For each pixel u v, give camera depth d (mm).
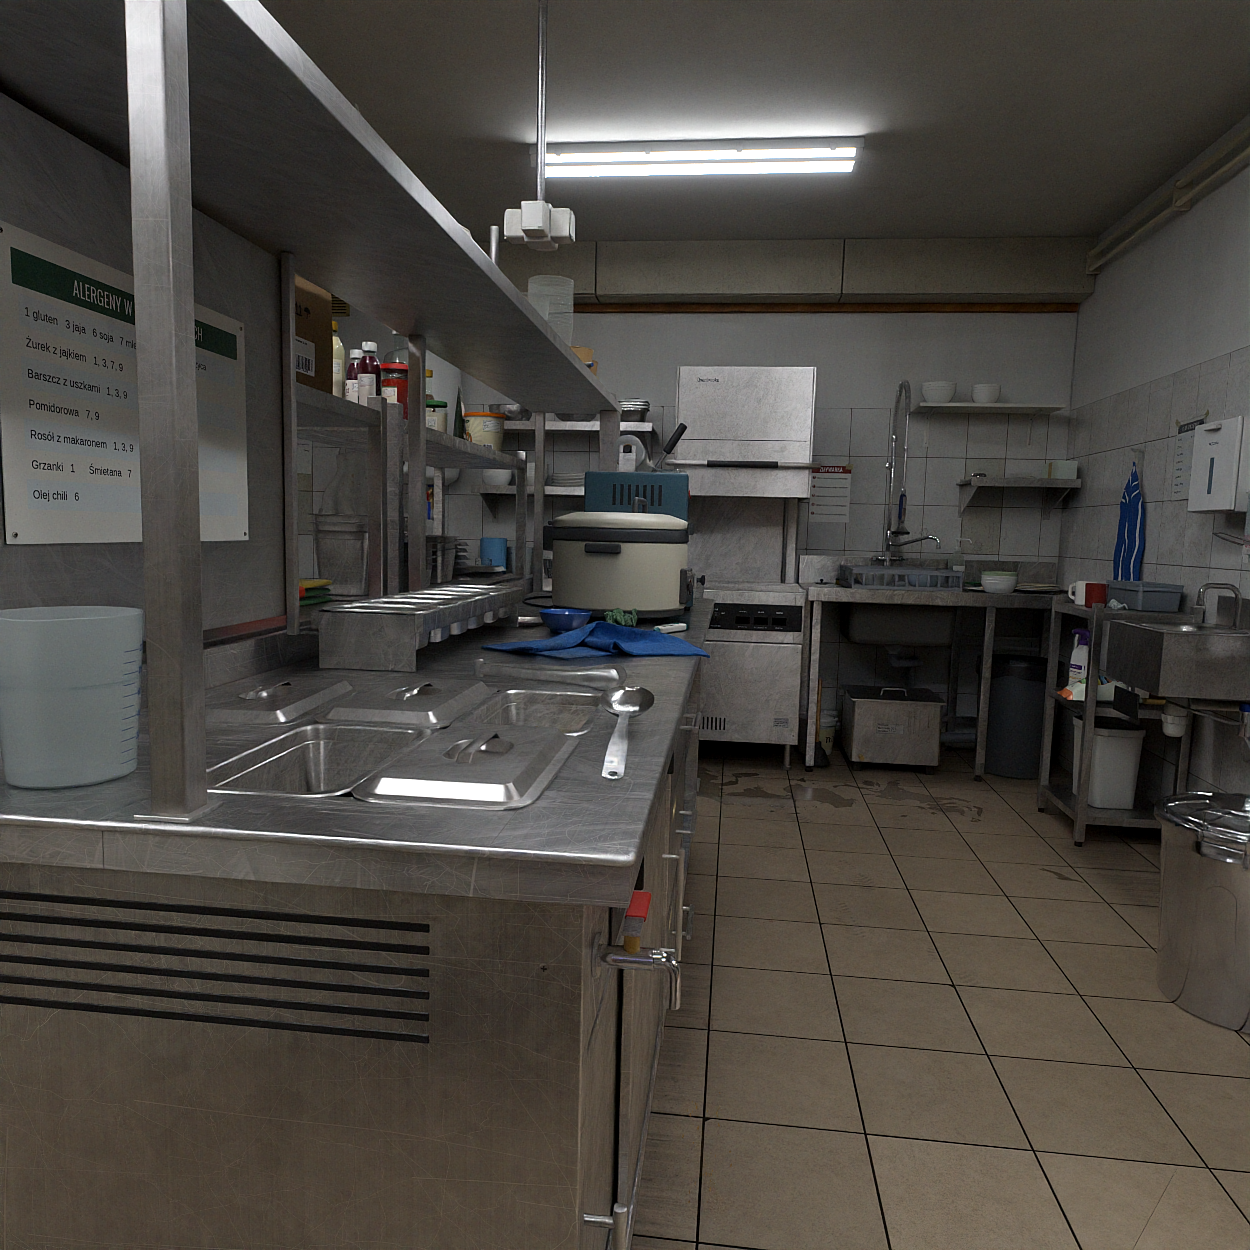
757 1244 1419
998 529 4670
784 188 3798
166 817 675
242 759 869
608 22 2589
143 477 657
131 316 996
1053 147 3332
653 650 1678
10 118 826
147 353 646
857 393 4683
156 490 656
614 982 1138
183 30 642
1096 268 4245
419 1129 698
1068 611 3467
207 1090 716
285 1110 710
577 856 634
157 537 660
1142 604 3292
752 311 4673
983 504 4665
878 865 3067
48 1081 733
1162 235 3632
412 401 1875
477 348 1987
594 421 4853
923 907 2729
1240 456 2810
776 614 4147
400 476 1937
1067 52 2682
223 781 838
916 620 4168
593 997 771
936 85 2899
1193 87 2867
